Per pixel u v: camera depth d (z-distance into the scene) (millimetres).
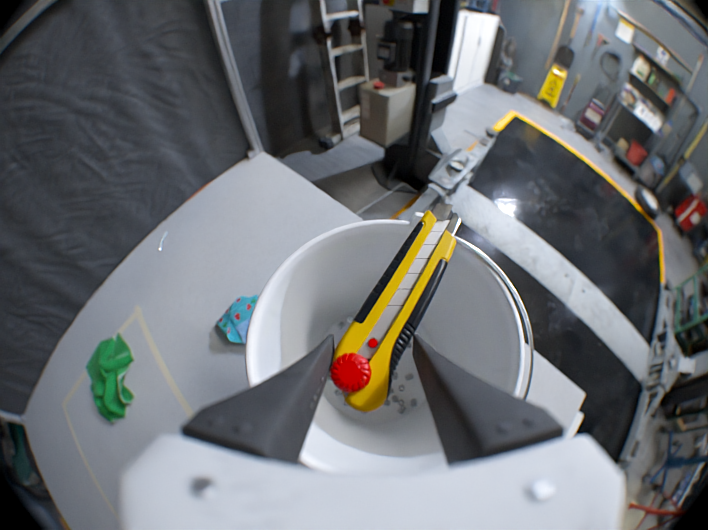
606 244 1447
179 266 606
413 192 1673
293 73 1503
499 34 2081
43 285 353
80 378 400
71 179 351
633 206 1689
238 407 64
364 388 138
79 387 384
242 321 514
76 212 406
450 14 875
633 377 892
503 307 265
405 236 328
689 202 1189
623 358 980
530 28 1960
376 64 1799
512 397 64
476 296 317
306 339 425
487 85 2790
